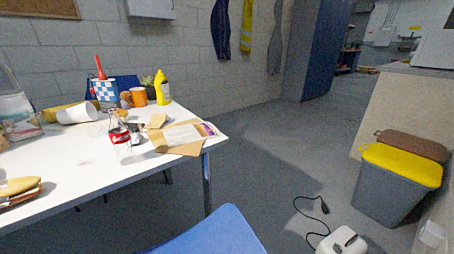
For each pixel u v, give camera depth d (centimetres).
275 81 336.5
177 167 159.7
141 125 67.6
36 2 124.7
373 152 108.9
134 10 149.2
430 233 70.5
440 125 125.8
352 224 113.2
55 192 41.9
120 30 161.2
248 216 116.7
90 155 55.3
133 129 68.3
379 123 153.6
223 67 248.5
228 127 235.5
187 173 152.8
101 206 121.1
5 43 123.4
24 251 94.8
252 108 304.1
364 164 110.2
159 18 165.6
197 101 240.8
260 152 184.2
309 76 313.6
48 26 133.1
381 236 106.6
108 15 152.4
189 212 118.4
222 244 57.4
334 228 110.5
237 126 238.9
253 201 127.7
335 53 347.3
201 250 56.2
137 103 92.9
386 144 118.7
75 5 136.6
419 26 747.7
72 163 51.6
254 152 184.0
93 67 158.3
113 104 83.4
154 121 75.8
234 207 68.2
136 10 150.1
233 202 126.5
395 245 102.0
